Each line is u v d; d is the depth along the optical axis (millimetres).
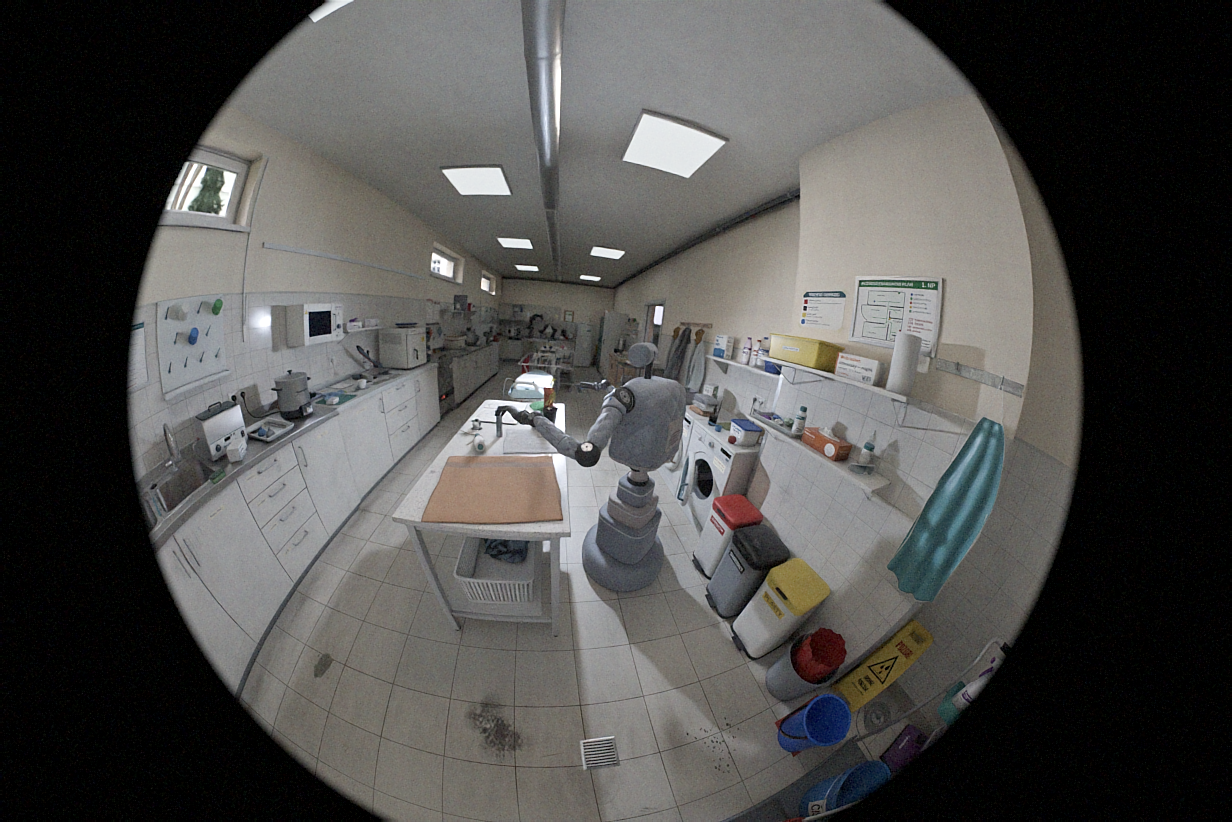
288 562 625
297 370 1229
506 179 1906
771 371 1751
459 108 913
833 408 1039
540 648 943
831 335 1056
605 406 1070
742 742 422
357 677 434
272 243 718
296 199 781
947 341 461
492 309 7315
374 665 545
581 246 4210
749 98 728
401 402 2183
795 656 654
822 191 949
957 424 417
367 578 991
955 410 431
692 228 2786
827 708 378
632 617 1182
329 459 1167
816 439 973
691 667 871
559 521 825
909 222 519
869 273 794
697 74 668
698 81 714
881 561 619
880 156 521
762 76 551
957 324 407
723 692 708
